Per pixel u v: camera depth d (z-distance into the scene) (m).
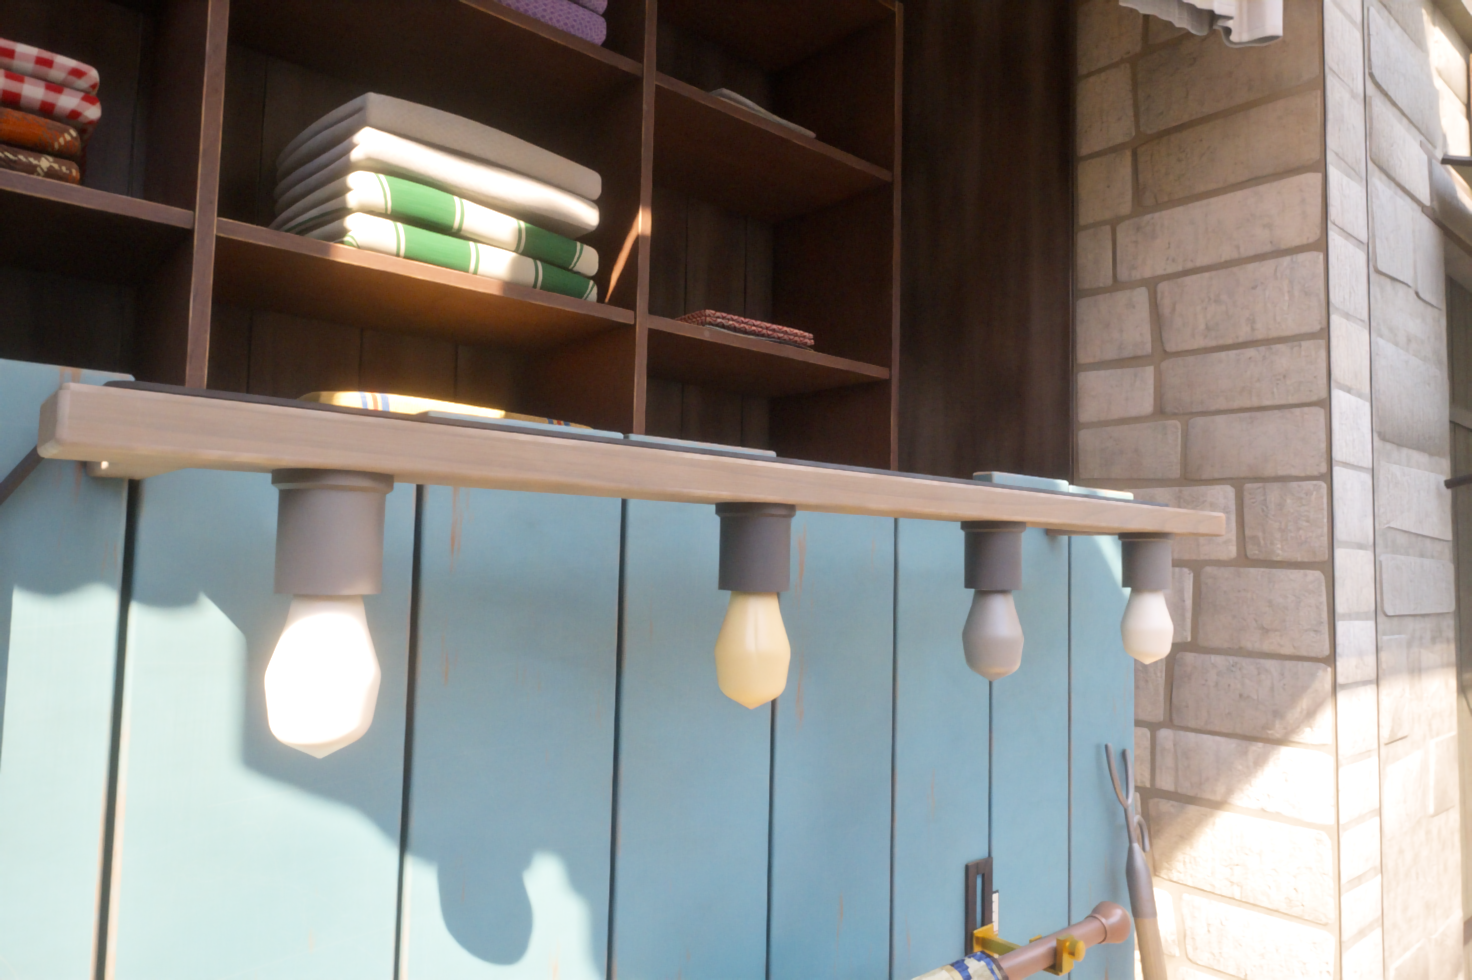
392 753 0.549
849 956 0.789
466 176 1.496
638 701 0.661
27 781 0.439
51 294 1.468
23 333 1.443
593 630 0.639
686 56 2.308
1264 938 1.591
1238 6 1.564
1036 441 1.956
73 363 1.483
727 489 0.510
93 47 1.515
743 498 0.519
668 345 1.860
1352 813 1.556
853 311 2.244
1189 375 1.742
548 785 0.613
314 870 0.519
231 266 1.403
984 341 2.066
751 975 0.719
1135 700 1.780
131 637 0.468
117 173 1.530
